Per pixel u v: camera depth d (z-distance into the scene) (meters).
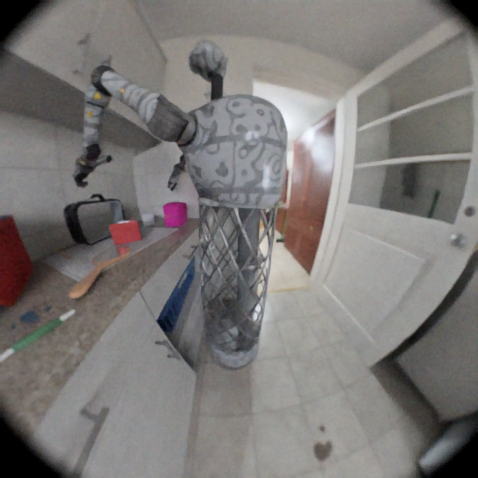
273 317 0.985
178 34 0.360
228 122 0.220
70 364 0.057
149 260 0.297
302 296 1.209
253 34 0.410
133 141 0.544
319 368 0.552
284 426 0.292
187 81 0.538
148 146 0.669
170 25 0.288
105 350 0.120
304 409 0.354
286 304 1.120
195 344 0.649
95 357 0.099
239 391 0.468
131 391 0.130
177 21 0.274
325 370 0.532
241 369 0.591
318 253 1.251
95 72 0.102
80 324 0.099
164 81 0.515
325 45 0.405
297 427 0.279
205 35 0.401
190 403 0.331
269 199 0.268
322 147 1.171
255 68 0.543
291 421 0.309
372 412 0.238
